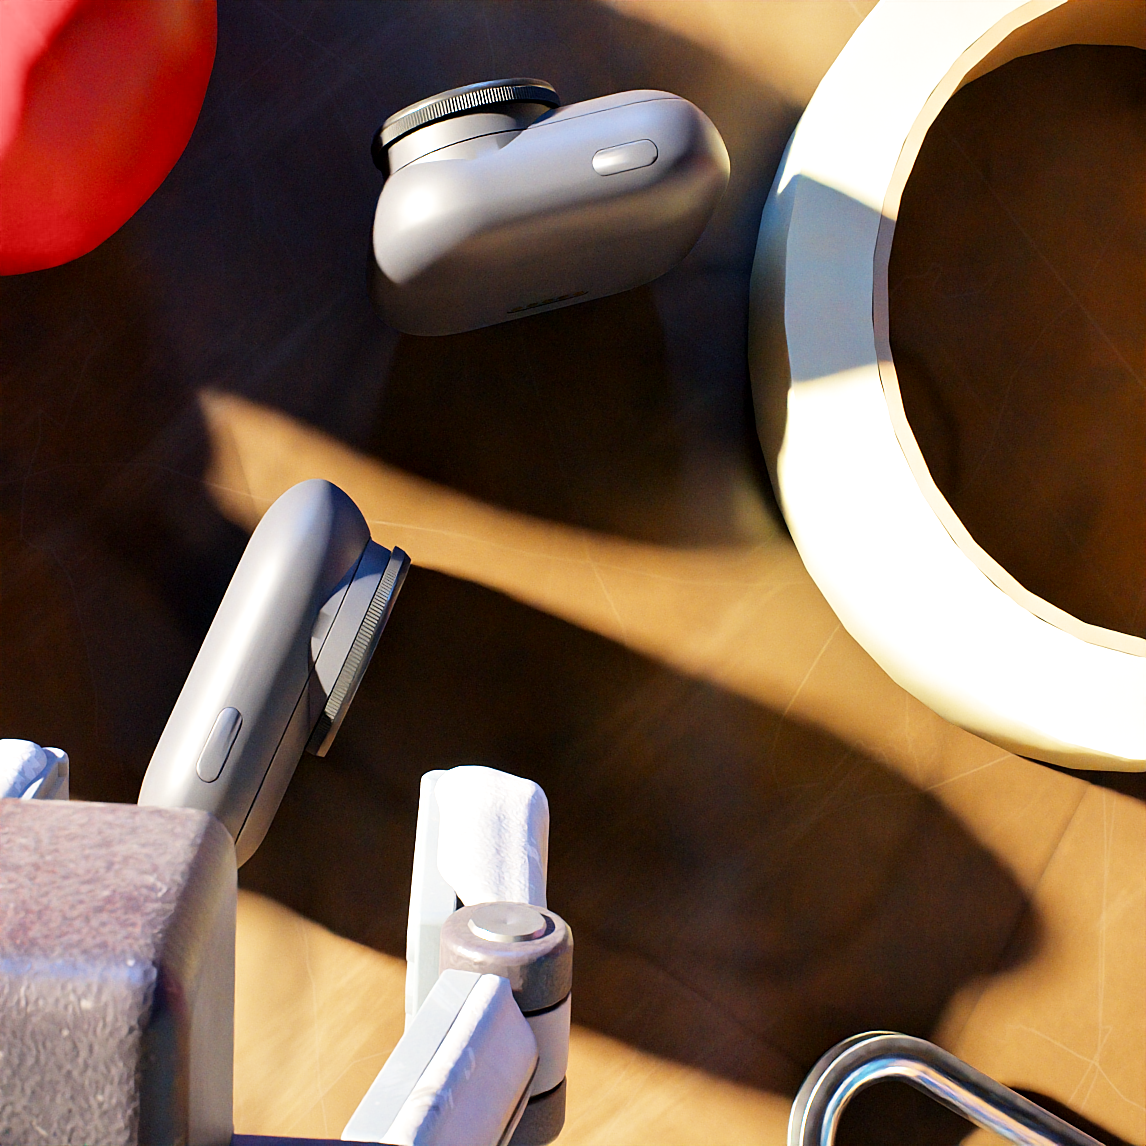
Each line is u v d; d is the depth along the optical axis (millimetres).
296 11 340
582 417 339
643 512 339
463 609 335
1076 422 347
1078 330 349
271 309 336
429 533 335
